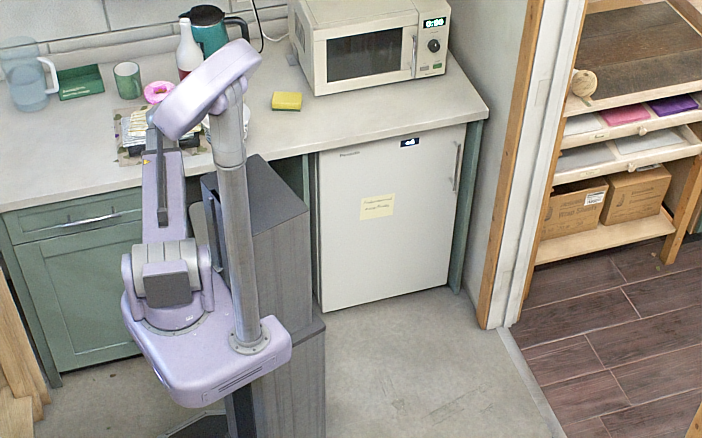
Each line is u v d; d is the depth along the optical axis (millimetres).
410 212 3135
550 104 2648
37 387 3030
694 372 3232
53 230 2652
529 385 3181
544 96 2633
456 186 3117
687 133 3257
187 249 1904
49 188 2552
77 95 2843
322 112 2811
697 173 3267
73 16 2855
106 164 2627
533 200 2917
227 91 1486
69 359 3045
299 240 1974
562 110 2703
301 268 2038
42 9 2809
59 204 2595
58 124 2754
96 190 2576
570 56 2559
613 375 3222
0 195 2530
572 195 3285
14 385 2899
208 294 1966
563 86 2630
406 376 3205
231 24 3047
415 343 3309
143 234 1953
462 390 3166
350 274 3260
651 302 3462
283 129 2750
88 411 3087
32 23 2830
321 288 3272
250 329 1912
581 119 3059
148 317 1973
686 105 3121
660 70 2989
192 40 2689
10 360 2817
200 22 2762
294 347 2167
